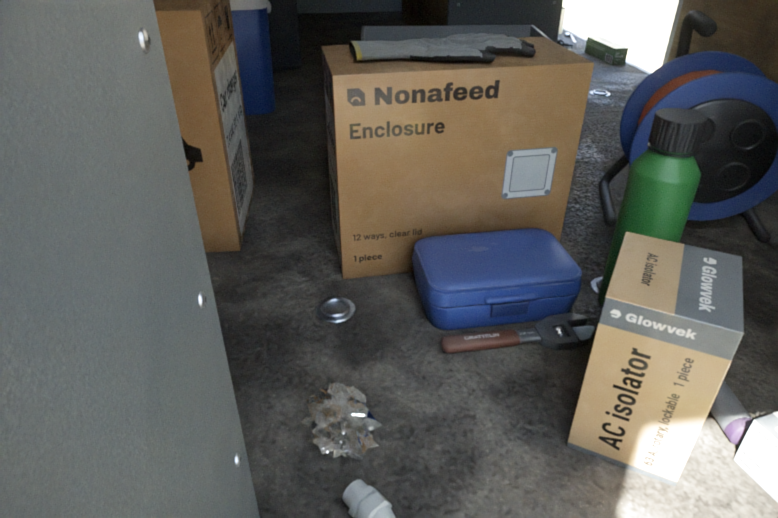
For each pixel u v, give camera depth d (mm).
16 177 116
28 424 114
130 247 181
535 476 561
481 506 534
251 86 1427
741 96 819
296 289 826
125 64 188
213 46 786
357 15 2646
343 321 764
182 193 253
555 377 676
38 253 122
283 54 1809
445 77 709
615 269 520
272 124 1410
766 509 531
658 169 657
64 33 143
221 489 292
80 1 155
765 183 876
